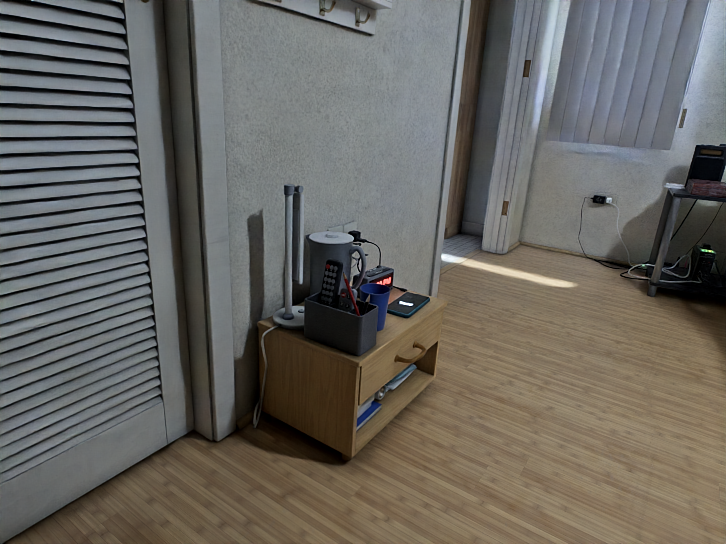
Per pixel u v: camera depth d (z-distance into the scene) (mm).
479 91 3036
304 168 1186
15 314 776
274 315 1140
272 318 1156
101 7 780
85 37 770
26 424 836
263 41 988
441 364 1553
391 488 1028
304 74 1110
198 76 864
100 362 920
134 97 851
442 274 2434
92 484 959
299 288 1280
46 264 798
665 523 980
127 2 804
